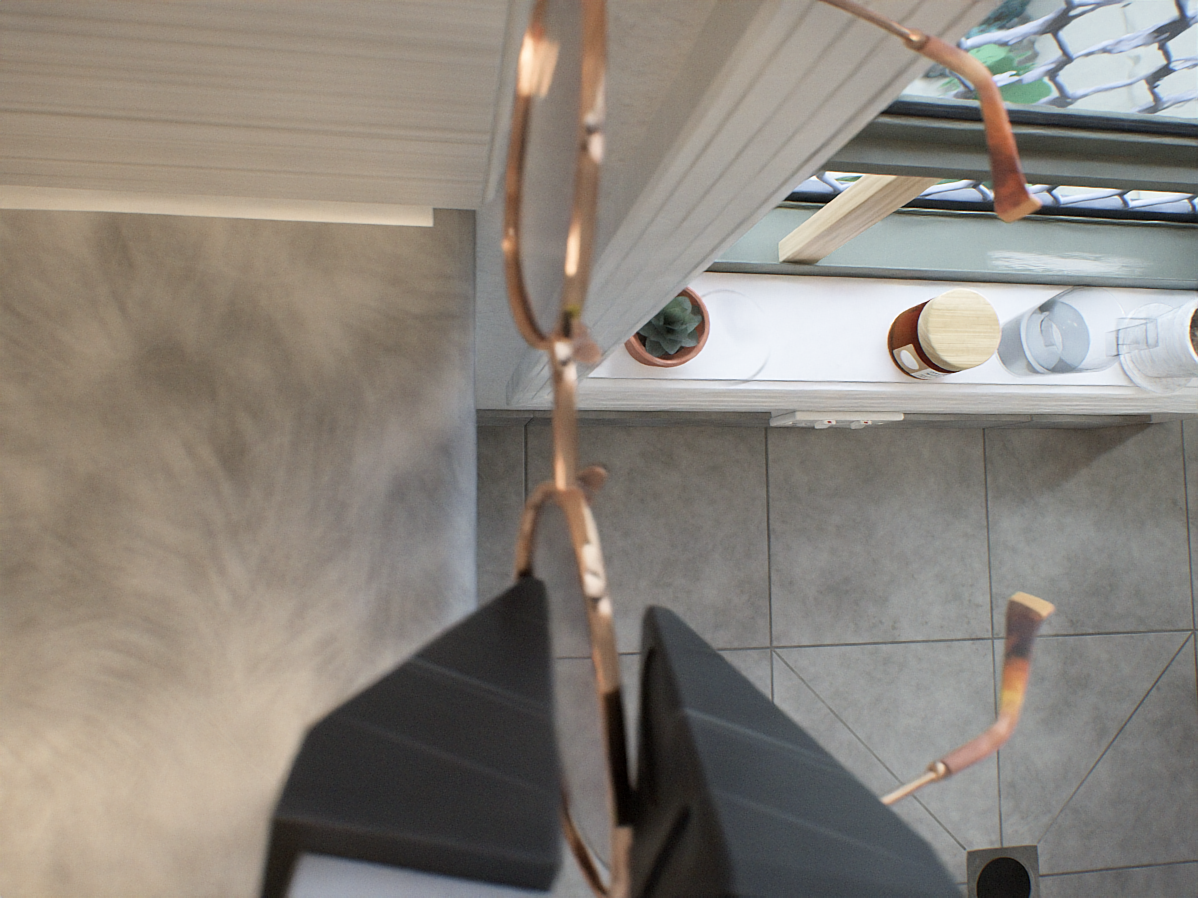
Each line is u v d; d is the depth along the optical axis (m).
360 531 0.292
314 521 0.289
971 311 0.742
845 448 1.150
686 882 0.094
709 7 0.199
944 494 1.171
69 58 0.200
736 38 0.184
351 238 0.298
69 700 0.272
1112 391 0.847
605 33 0.120
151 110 0.226
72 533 0.276
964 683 1.155
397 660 0.291
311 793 0.080
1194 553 1.232
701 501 1.110
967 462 1.180
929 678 1.147
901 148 0.516
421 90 0.217
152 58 0.200
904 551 1.154
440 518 0.297
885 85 0.218
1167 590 1.220
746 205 0.294
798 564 1.127
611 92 0.239
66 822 0.270
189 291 0.288
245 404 0.288
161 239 0.287
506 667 0.110
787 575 1.123
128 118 0.230
